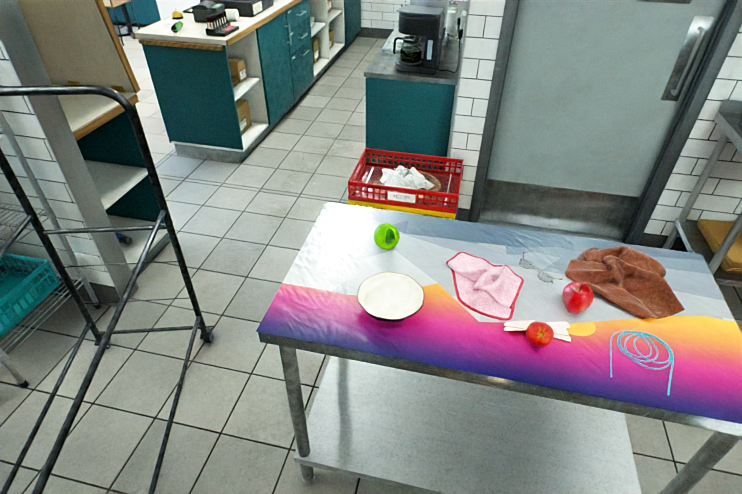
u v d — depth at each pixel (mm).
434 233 1503
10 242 1605
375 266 1375
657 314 1234
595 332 1189
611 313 1240
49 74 2369
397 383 1859
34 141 1901
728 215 2632
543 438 1687
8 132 1822
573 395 1062
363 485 1765
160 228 1816
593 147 2641
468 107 2583
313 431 1697
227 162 3675
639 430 1953
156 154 3763
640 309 1227
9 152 1971
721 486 1779
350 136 4057
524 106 2586
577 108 2530
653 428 1961
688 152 2469
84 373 2138
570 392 1058
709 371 1100
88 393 2057
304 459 1616
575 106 2526
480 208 3012
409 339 1164
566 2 2241
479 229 1523
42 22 2152
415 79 2653
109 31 2107
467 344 1153
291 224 3048
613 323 1213
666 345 1151
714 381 1078
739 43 2125
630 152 2612
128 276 2472
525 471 1593
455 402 1796
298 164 3665
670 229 2764
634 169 2666
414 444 1663
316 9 5011
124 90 2336
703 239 2484
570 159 2714
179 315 2420
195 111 3472
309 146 3903
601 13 2237
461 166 2681
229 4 3513
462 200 2957
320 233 1496
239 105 3703
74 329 2339
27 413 1979
